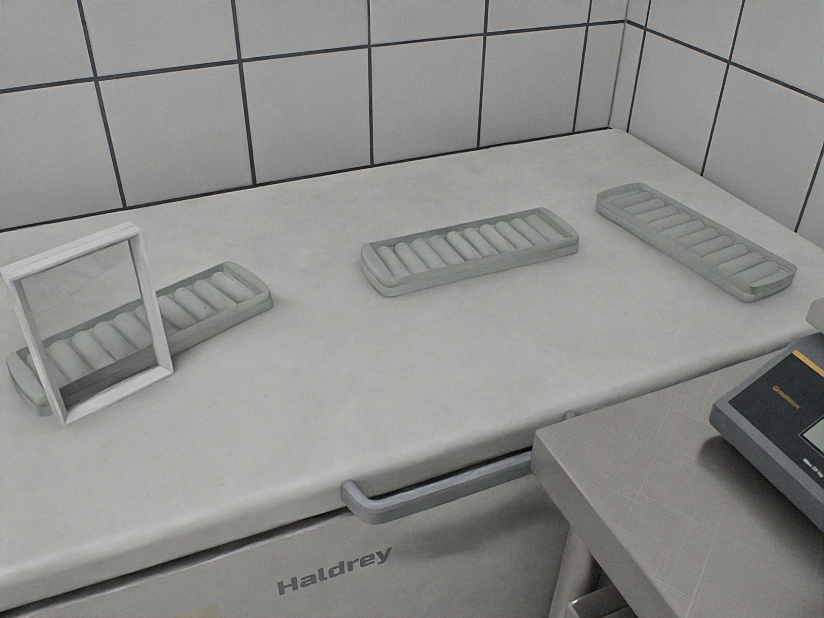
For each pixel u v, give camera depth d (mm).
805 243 961
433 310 825
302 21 1051
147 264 655
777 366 568
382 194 1063
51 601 584
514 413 690
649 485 546
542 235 938
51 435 658
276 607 695
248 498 604
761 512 524
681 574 482
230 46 1030
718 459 568
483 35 1180
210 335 779
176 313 778
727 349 774
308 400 701
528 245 905
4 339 773
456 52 1175
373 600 754
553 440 585
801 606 460
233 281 830
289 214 1011
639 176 1125
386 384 721
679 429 595
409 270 868
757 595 468
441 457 662
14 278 573
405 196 1059
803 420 532
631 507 529
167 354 715
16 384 691
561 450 576
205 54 1022
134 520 581
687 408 616
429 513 709
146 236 958
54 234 962
